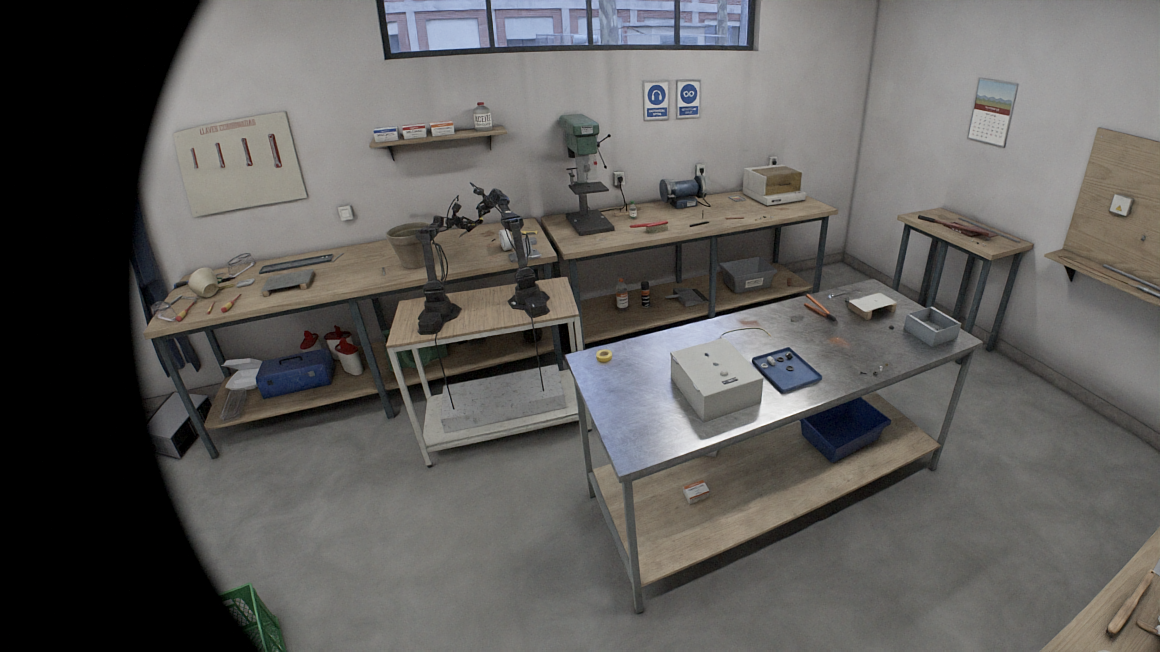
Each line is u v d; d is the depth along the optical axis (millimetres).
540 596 2037
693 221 3591
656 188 3944
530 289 2646
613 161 3695
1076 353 3236
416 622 1879
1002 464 2755
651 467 1636
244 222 2726
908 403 3239
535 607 1991
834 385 2031
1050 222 3253
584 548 2261
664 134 3793
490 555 2195
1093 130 2878
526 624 1922
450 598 1991
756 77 3952
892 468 2481
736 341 2302
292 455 2620
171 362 2221
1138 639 1014
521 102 3241
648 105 3639
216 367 2926
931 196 4114
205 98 2367
